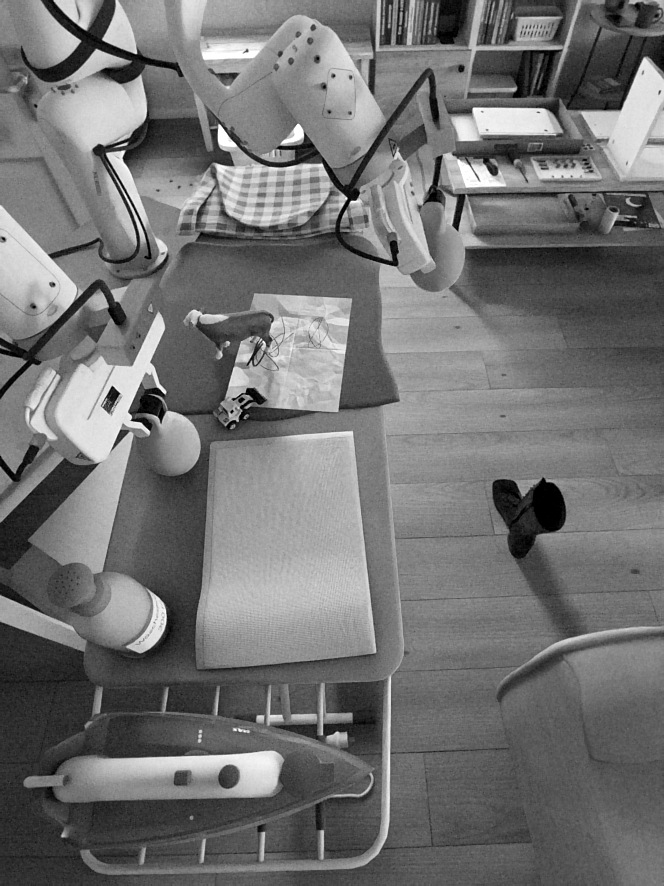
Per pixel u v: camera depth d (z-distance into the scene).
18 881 1.111
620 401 1.823
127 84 0.767
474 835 1.151
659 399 1.826
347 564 0.587
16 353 0.471
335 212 0.936
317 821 0.467
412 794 1.196
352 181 0.518
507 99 2.030
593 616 1.415
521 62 2.766
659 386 1.858
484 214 2.166
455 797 1.191
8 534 1.571
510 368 1.913
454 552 1.524
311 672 0.529
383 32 2.467
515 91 2.715
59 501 1.632
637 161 1.728
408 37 2.482
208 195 0.976
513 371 1.905
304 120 0.479
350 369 0.753
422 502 1.615
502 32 2.466
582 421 1.777
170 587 0.580
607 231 2.083
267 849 1.142
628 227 2.110
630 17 2.450
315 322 0.806
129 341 0.422
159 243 1.009
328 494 0.637
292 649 0.530
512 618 1.416
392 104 2.696
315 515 0.622
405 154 0.529
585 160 1.855
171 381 0.744
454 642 1.384
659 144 1.929
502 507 1.551
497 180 1.797
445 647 1.377
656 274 2.198
